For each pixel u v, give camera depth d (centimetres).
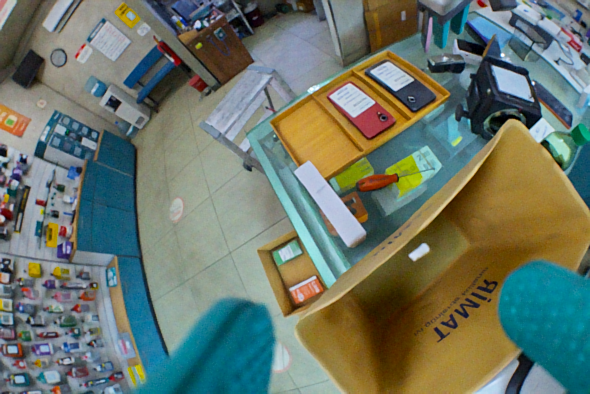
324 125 39.4
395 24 129.9
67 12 74.0
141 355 113.6
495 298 10.4
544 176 7.5
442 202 9.6
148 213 205.8
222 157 180.6
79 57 139.5
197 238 165.1
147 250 189.8
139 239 200.9
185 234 172.0
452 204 23.3
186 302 151.7
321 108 40.9
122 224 181.6
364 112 36.1
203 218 168.5
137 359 108.7
